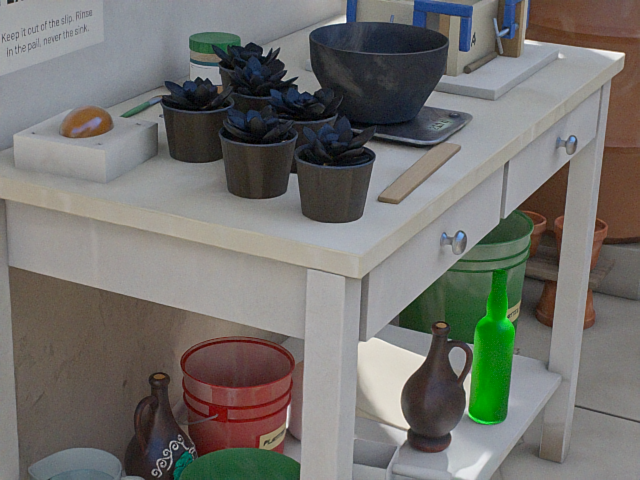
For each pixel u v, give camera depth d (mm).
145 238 1753
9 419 1946
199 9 2259
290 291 1677
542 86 2277
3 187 1769
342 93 1945
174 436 2166
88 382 2245
